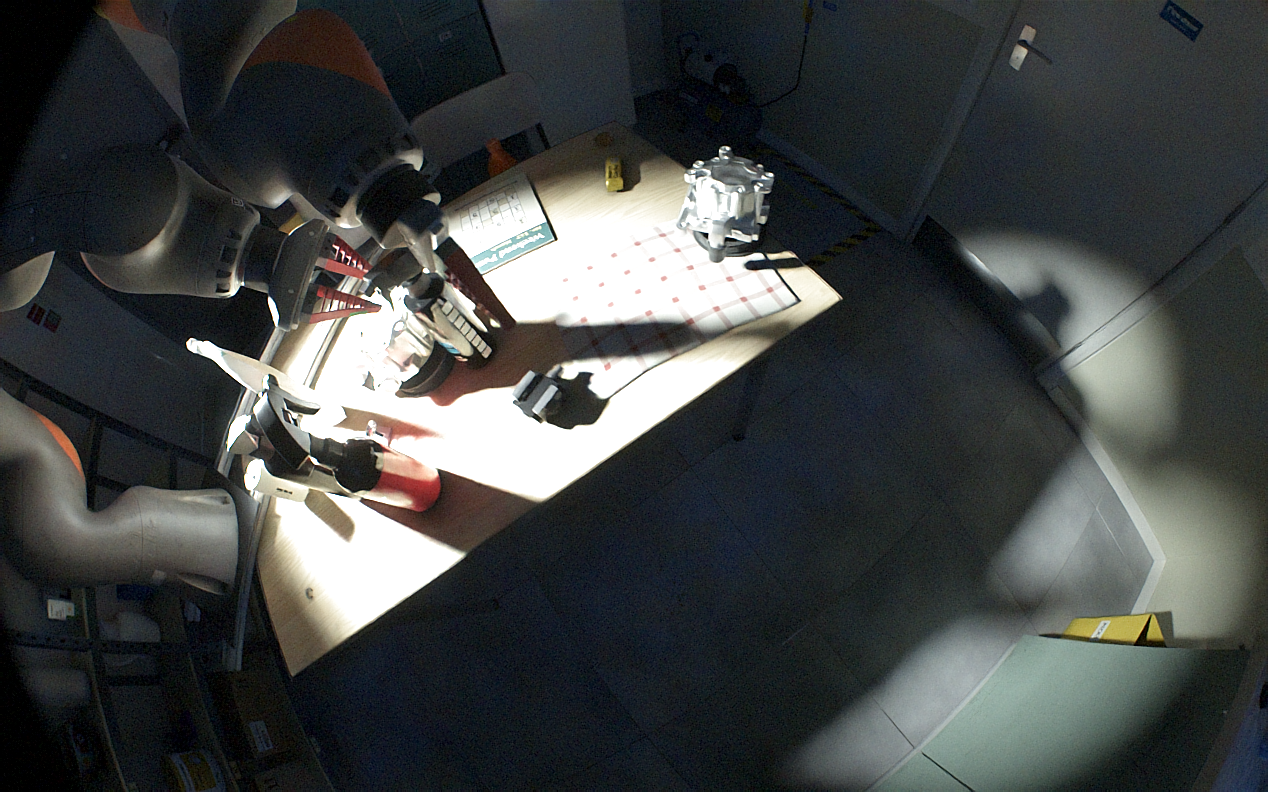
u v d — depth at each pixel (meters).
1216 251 0.437
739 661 1.016
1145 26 0.273
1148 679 0.378
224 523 0.385
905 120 1.152
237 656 0.347
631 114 1.767
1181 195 0.471
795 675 0.993
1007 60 0.685
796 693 0.972
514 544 1.151
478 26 0.963
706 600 1.085
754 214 0.542
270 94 0.123
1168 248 0.587
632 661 1.022
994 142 0.924
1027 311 1.204
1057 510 1.116
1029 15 0.521
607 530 1.166
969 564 1.078
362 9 0.634
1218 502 0.642
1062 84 0.597
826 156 1.609
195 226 0.150
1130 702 0.379
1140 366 0.844
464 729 0.919
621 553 1.140
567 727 0.941
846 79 1.217
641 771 0.889
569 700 0.975
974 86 0.832
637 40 1.749
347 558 0.439
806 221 1.613
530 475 0.484
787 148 1.759
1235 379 0.505
